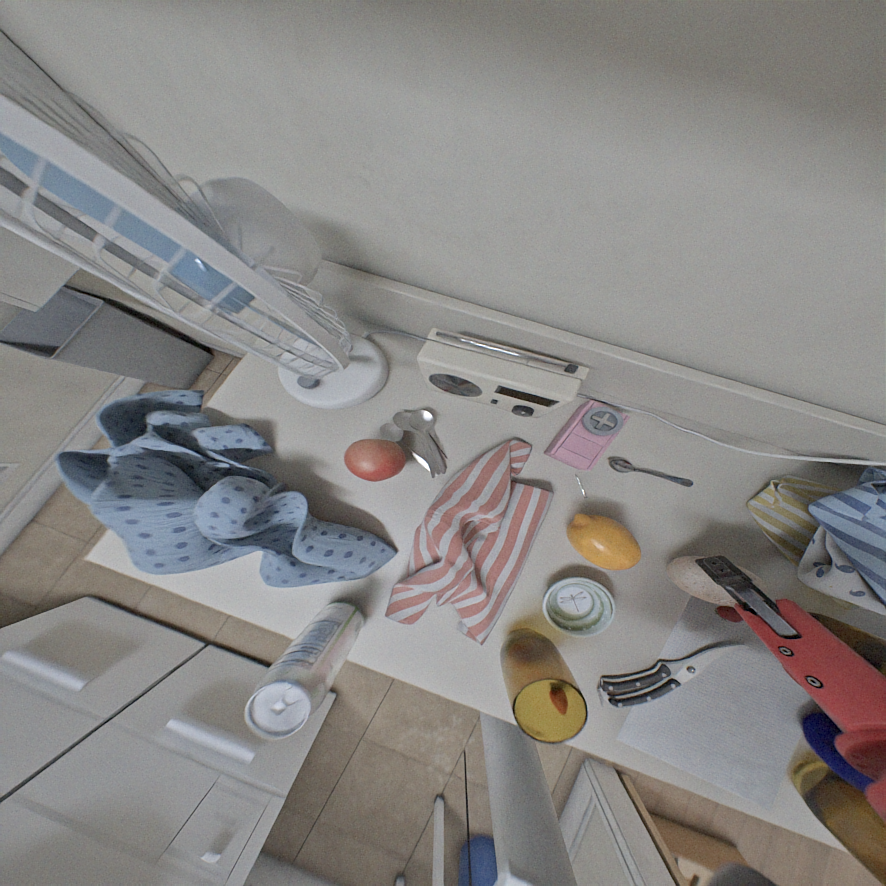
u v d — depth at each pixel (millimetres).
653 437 359
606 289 212
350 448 284
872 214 122
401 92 134
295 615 321
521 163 147
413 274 271
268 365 378
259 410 367
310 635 253
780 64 93
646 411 360
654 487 348
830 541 286
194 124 188
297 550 266
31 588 1164
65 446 1192
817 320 180
